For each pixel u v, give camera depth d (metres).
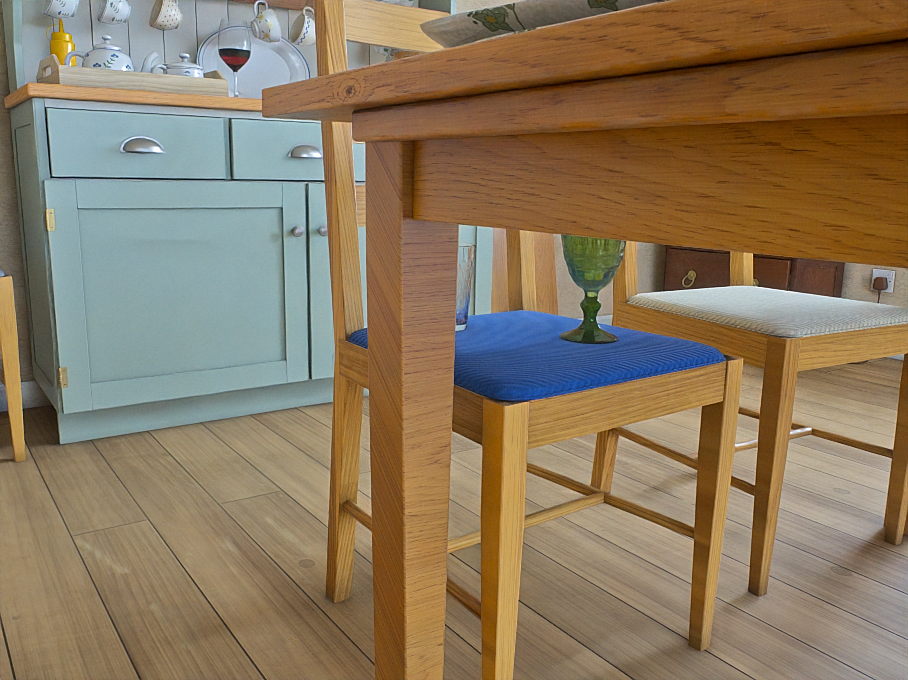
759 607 1.271
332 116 0.752
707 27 0.352
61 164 1.812
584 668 1.104
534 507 1.646
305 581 1.329
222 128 2.004
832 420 2.292
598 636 1.183
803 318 1.292
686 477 1.828
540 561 1.413
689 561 1.422
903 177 0.384
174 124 1.936
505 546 0.861
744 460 1.947
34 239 1.994
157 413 2.100
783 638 1.186
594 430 0.919
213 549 1.436
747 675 1.095
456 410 0.906
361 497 1.682
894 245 0.391
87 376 1.923
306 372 2.256
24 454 1.855
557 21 0.503
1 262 2.185
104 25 2.198
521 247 1.327
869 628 1.216
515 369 0.907
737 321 1.306
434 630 0.863
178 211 1.984
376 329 0.811
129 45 2.244
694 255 3.434
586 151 0.558
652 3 0.411
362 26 1.151
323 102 0.668
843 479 1.832
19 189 2.116
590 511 1.631
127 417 2.058
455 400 0.906
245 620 1.209
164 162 1.939
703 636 1.145
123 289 1.942
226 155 2.039
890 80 0.309
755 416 1.730
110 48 1.931
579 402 0.895
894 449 1.480
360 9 1.143
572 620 1.225
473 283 2.546
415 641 0.851
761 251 0.452
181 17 2.138
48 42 2.129
